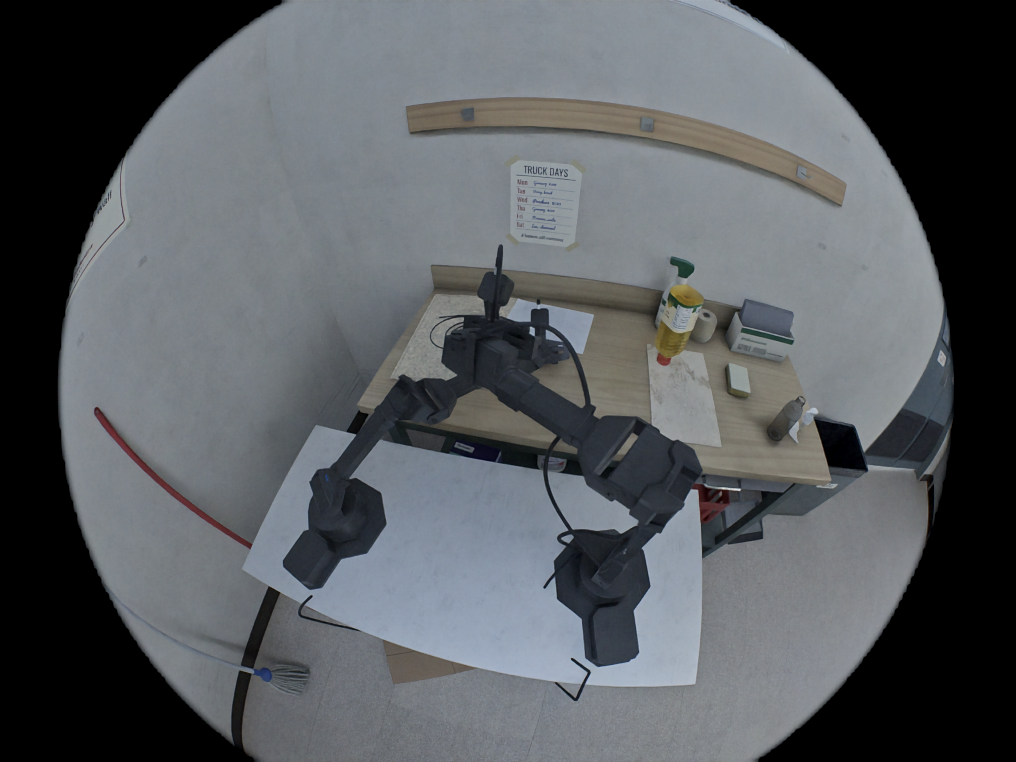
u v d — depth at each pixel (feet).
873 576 3.310
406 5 1.709
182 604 2.306
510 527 2.437
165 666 1.345
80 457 1.137
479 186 3.230
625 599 2.005
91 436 1.369
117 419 1.770
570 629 1.922
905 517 3.772
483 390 3.102
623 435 1.246
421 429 3.409
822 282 2.792
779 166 2.110
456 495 2.621
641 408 2.910
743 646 3.452
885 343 2.821
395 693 3.401
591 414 1.339
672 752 2.466
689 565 2.137
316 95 2.547
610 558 1.389
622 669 1.699
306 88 2.463
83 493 1.080
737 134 2.075
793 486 2.634
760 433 2.654
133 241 1.602
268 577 2.084
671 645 1.763
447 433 3.340
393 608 2.026
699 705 2.963
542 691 3.467
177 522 2.526
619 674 1.678
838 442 4.158
